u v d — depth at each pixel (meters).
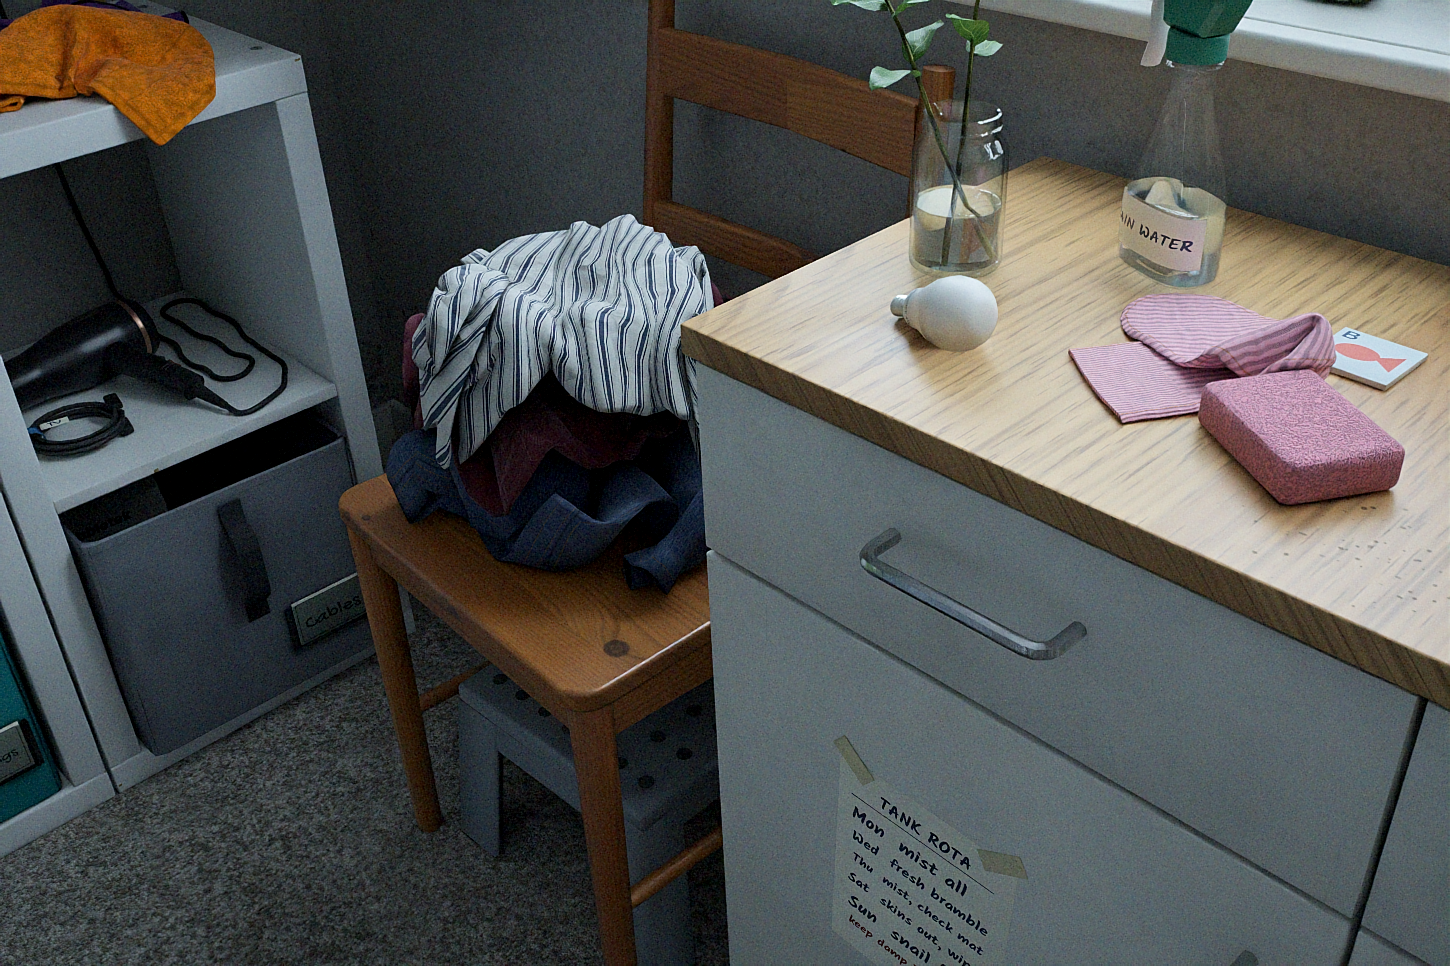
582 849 1.576
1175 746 0.750
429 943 1.478
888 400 0.813
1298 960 0.748
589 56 1.544
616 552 1.277
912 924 1.004
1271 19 0.984
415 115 1.857
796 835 1.072
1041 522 0.755
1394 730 0.647
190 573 1.598
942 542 0.818
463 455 1.178
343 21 1.894
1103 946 0.861
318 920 1.510
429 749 1.720
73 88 1.397
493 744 1.473
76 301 1.846
